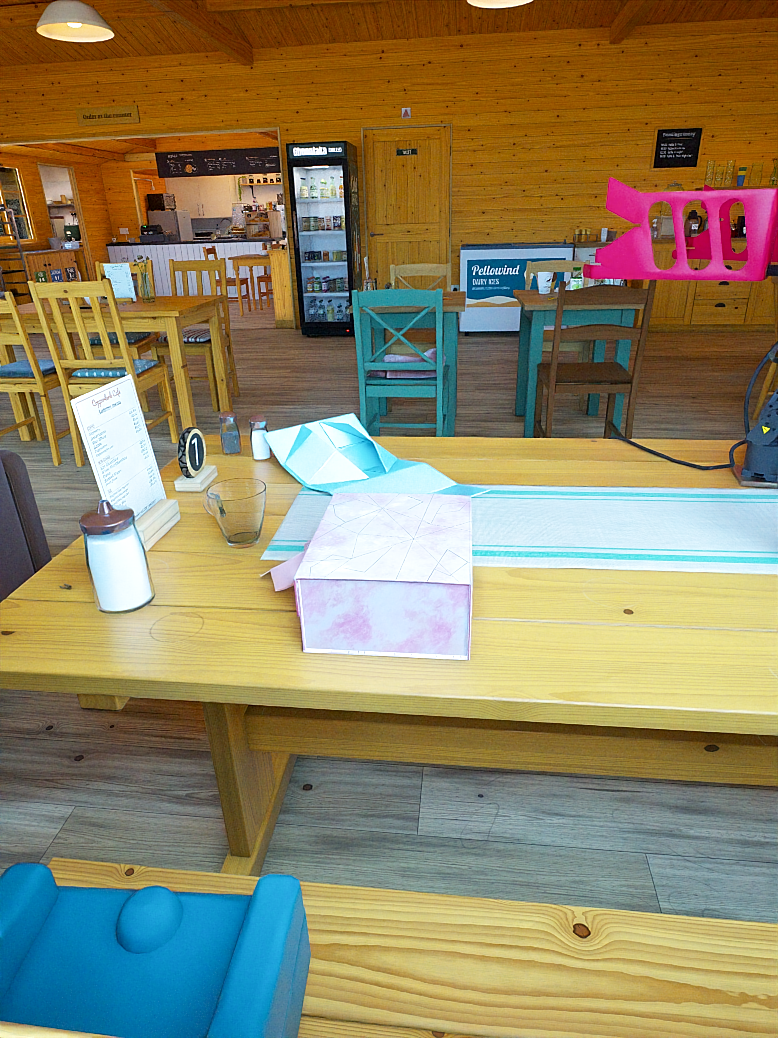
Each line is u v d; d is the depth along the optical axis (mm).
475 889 1226
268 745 1203
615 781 1449
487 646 690
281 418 4176
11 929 580
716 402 4237
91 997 567
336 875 1260
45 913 632
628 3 5355
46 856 1314
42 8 5641
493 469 1166
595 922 716
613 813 1372
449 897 747
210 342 4215
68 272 8724
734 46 5979
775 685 620
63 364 3240
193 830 1363
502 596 779
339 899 749
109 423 882
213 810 1408
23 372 3372
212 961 593
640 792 1419
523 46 6171
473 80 6334
